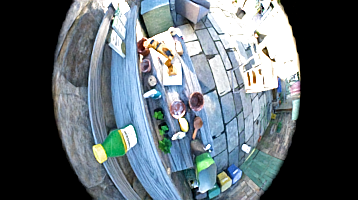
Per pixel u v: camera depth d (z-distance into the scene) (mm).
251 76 1257
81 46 91
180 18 1836
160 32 1489
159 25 1317
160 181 206
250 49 1654
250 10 1422
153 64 726
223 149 1278
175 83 674
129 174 193
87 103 127
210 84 1527
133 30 322
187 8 1223
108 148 98
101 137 129
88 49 138
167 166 567
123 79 281
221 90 1498
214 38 1702
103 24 192
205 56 1626
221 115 1418
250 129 1274
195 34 1727
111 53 328
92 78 147
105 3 182
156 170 218
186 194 687
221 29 1758
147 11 939
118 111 261
